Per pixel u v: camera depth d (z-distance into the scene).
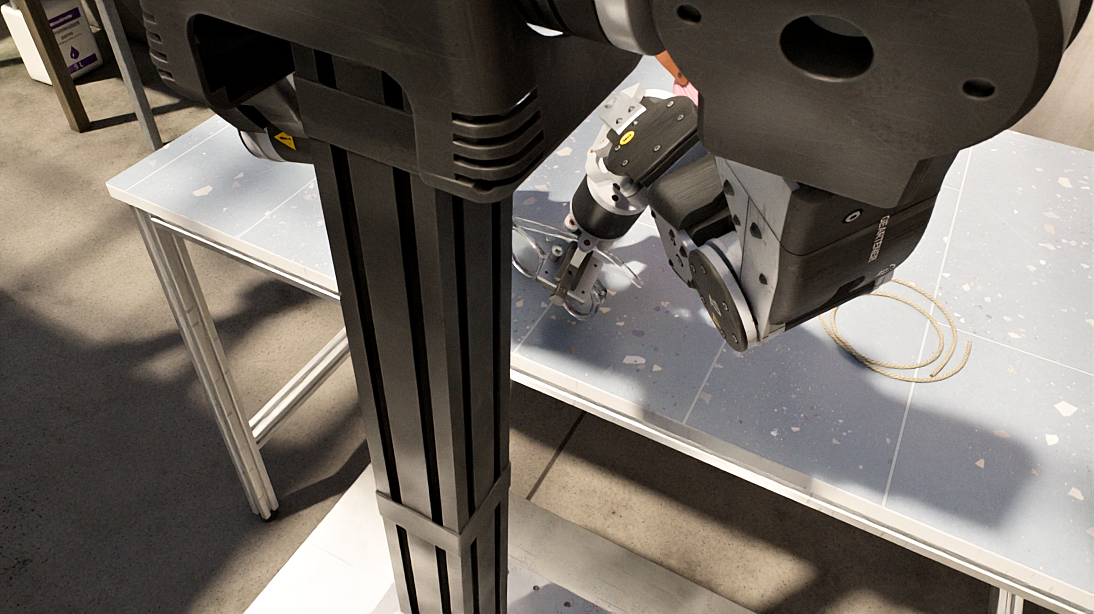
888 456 0.647
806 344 0.736
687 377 0.702
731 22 0.192
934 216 0.884
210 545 1.341
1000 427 0.672
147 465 1.451
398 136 0.287
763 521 1.405
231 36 0.317
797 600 1.301
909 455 0.648
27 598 1.266
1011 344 0.743
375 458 0.464
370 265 0.347
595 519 1.398
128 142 2.206
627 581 0.812
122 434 1.499
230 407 1.159
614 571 0.819
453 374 0.377
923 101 0.186
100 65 2.500
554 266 0.668
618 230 0.647
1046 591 0.609
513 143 0.237
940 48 0.170
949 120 0.188
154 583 1.290
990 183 0.934
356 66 0.278
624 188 0.506
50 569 1.302
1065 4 0.154
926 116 0.190
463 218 0.328
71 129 2.244
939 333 0.746
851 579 1.331
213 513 1.385
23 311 1.724
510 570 0.806
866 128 0.204
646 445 1.516
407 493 0.472
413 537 0.508
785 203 0.268
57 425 1.509
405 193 0.318
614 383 0.695
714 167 0.441
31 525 1.358
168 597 1.274
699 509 1.419
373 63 0.232
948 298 0.787
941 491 0.624
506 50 0.222
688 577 1.325
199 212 0.850
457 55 0.216
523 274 0.794
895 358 0.726
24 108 2.317
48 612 1.251
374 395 0.419
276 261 0.813
